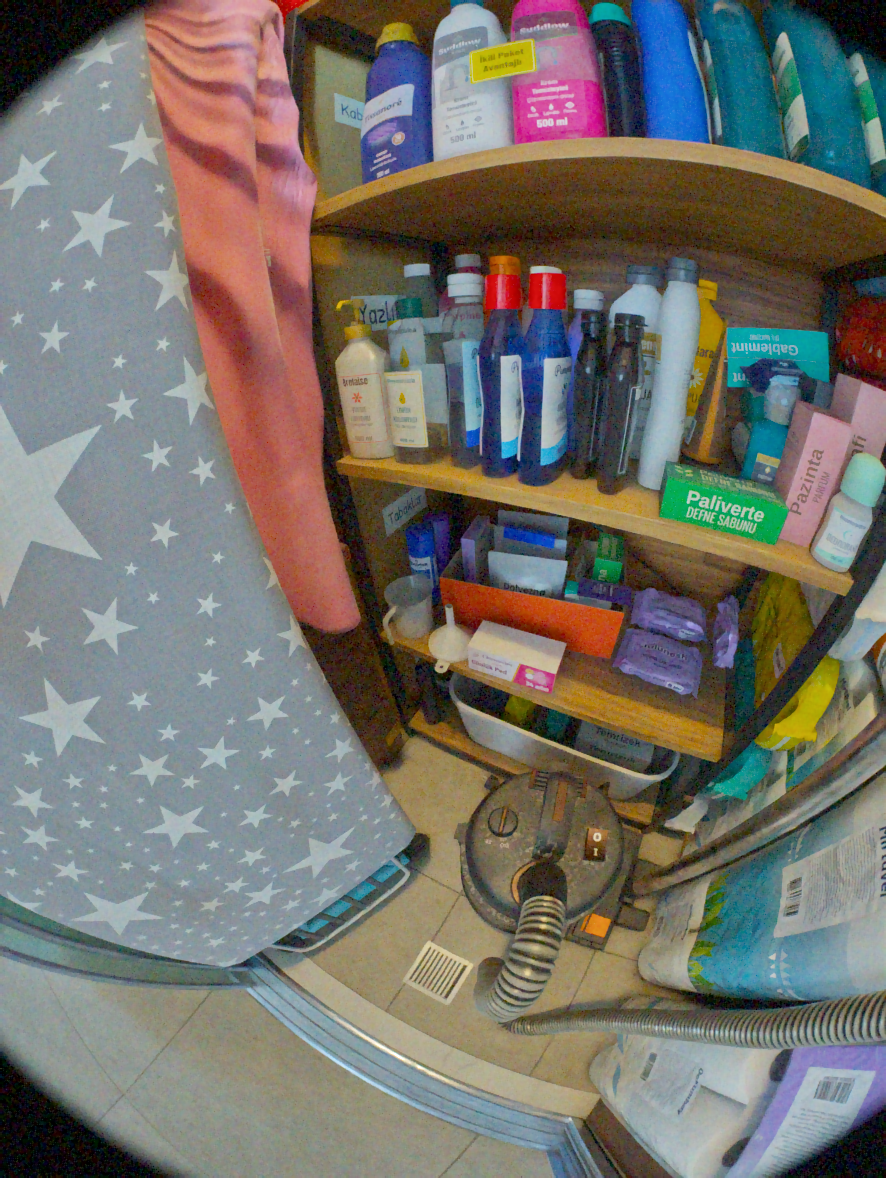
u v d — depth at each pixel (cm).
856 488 20.3
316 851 32.3
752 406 35.3
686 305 24.4
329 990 43.6
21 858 9.1
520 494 36.6
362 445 44.5
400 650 81.1
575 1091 25.6
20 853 9.1
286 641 22.3
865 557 22.0
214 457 15.3
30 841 10.0
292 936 49.1
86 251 6.2
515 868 36.8
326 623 42.2
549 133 16.1
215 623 18.3
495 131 17.4
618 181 19.0
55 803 11.9
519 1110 23.1
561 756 65.4
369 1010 41.1
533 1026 35.3
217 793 21.5
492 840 39.7
